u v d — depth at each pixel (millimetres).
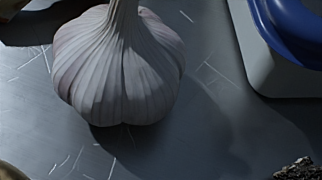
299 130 168
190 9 202
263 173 154
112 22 120
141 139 155
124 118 134
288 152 161
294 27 120
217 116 166
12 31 177
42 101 158
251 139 162
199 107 168
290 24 120
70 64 126
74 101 131
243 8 175
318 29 117
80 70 126
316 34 117
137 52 125
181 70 144
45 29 180
